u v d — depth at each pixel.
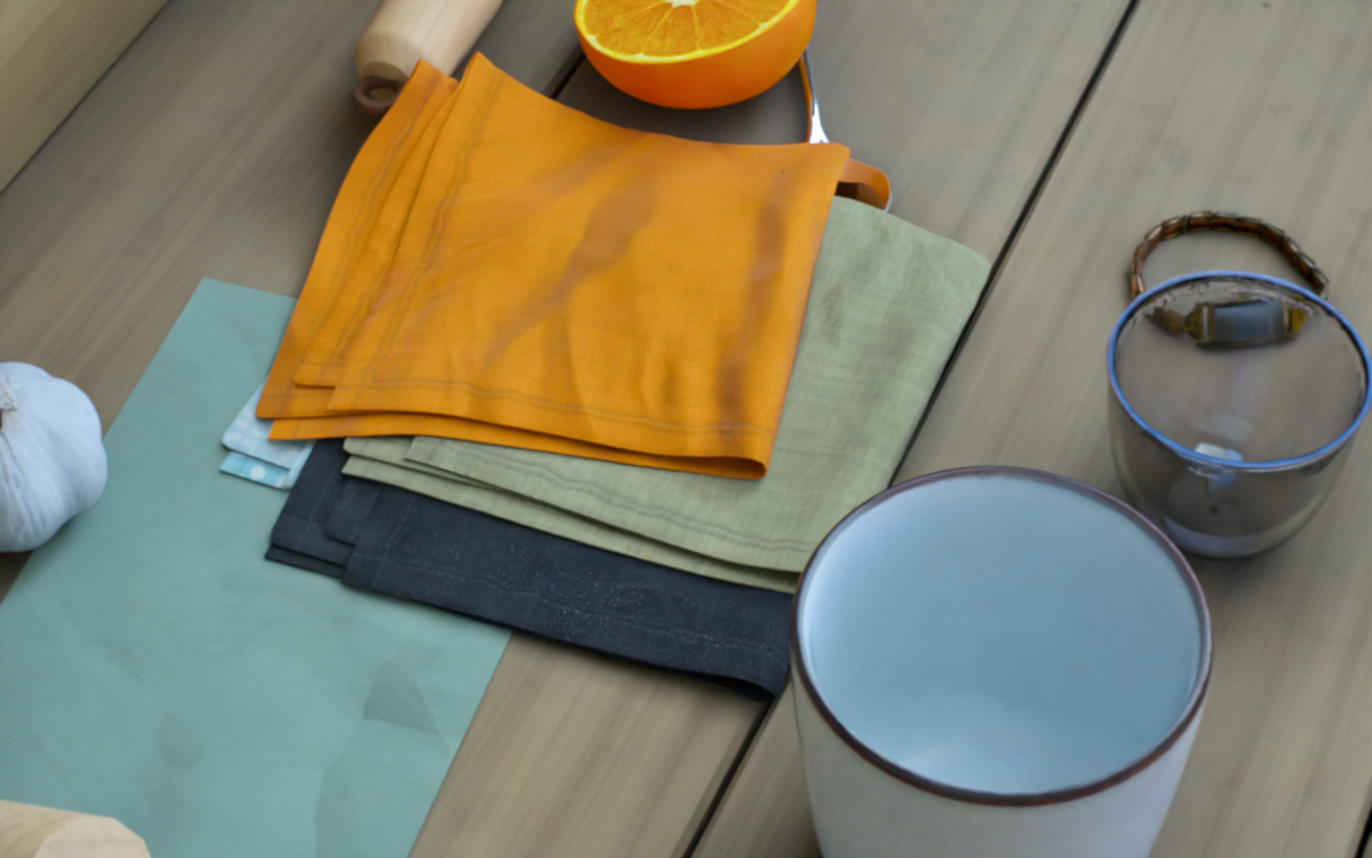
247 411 0.733
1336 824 0.641
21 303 0.766
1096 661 0.625
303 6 0.850
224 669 0.678
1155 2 0.844
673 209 0.764
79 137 0.812
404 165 0.781
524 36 0.838
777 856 0.640
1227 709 0.665
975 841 0.557
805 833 0.644
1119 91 0.816
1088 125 0.806
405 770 0.657
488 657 0.679
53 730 0.667
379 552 0.696
